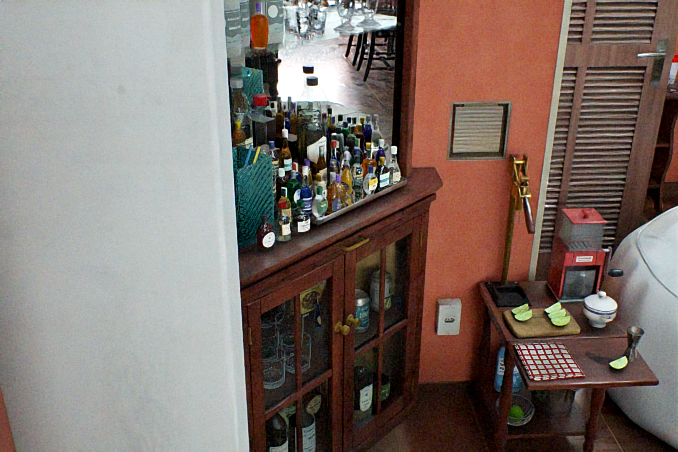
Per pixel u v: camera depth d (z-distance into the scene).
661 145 3.980
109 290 0.585
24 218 0.554
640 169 3.102
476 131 2.259
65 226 0.559
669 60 2.912
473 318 2.529
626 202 3.163
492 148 2.288
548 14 2.110
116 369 0.616
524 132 2.256
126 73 0.514
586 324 2.220
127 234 0.565
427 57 2.138
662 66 2.917
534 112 2.231
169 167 0.545
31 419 0.632
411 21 1.995
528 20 2.113
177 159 0.543
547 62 2.169
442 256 2.418
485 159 2.289
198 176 0.550
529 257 2.443
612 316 2.169
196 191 0.555
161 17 0.500
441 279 2.455
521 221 2.384
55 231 0.560
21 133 0.527
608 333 2.177
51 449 0.647
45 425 0.635
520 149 2.279
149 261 0.576
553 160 3.063
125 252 0.572
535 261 2.446
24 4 0.490
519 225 2.390
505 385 2.249
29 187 0.544
